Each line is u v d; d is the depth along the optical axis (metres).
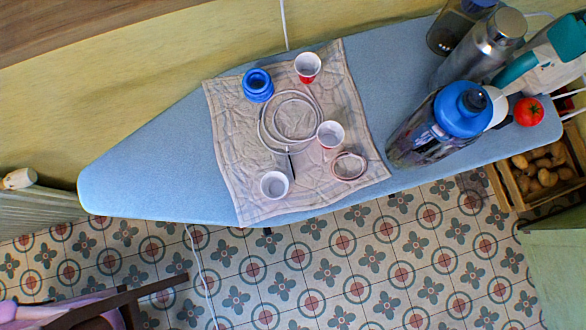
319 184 0.655
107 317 1.044
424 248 1.487
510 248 1.485
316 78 0.698
